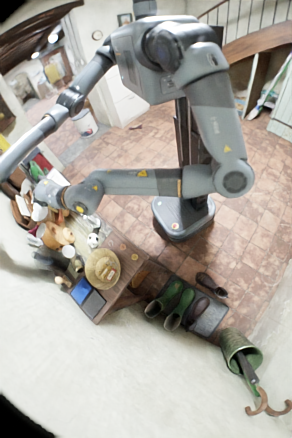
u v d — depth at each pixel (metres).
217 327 1.039
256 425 0.147
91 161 1.836
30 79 2.892
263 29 0.909
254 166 1.783
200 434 0.108
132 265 0.539
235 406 0.267
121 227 1.438
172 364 0.466
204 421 0.167
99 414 0.084
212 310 1.124
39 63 2.618
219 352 0.857
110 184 0.349
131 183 0.346
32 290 0.297
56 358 0.163
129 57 0.256
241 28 1.388
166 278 1.245
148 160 1.809
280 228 1.443
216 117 0.247
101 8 0.592
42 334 0.194
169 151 1.873
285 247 1.357
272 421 0.159
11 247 0.338
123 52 0.260
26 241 0.473
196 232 1.335
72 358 0.202
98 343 0.339
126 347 0.419
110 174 0.340
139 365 0.353
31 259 0.420
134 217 1.490
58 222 0.496
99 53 0.313
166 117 2.230
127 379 0.253
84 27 0.692
